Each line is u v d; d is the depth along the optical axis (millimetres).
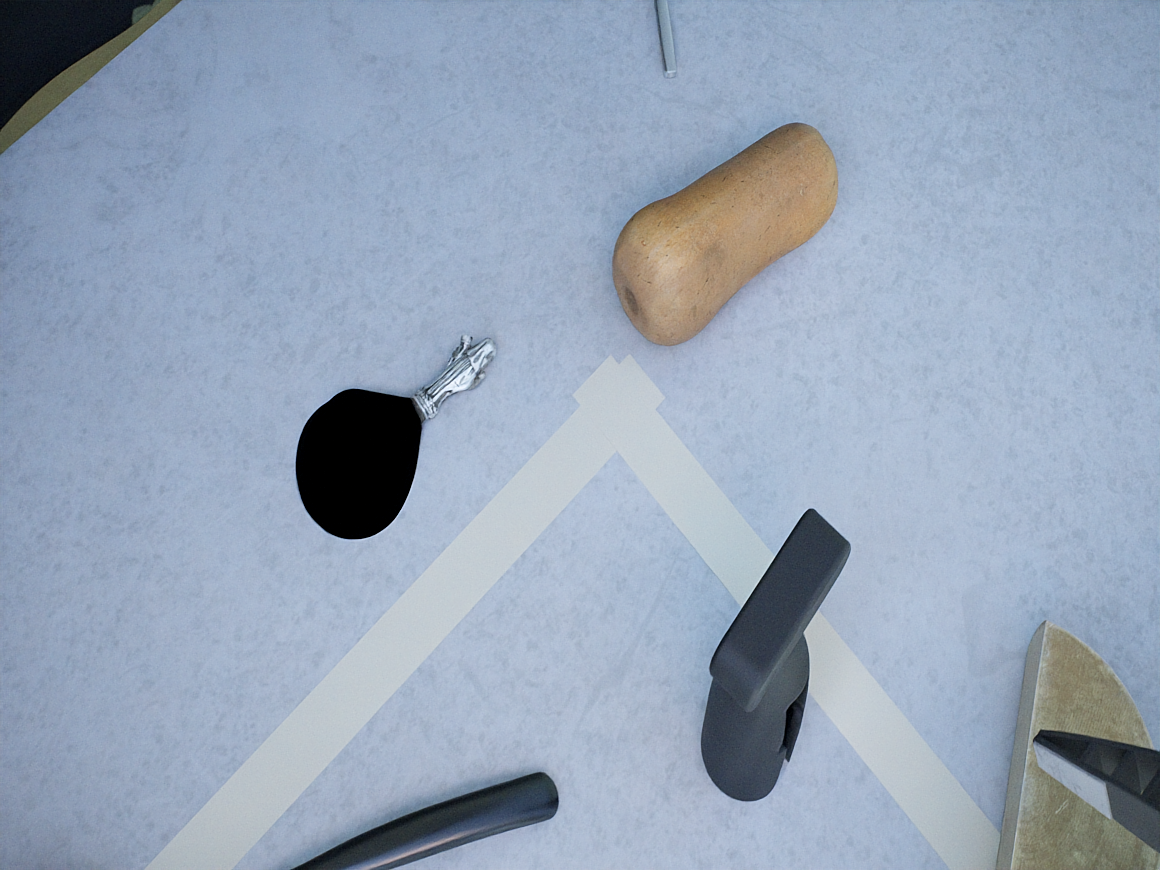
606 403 825
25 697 763
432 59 900
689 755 760
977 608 790
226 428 816
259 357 831
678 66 902
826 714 769
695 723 766
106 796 747
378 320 840
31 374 824
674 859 742
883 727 767
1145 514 810
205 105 886
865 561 797
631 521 802
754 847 745
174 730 759
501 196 869
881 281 855
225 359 830
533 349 836
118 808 745
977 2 922
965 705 772
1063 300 853
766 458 816
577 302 846
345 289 846
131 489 803
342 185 869
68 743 756
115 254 851
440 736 761
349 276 849
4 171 868
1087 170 883
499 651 776
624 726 764
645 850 743
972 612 789
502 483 808
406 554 793
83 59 1007
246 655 773
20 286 843
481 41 905
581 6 915
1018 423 826
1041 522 807
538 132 884
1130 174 882
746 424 823
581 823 747
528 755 758
